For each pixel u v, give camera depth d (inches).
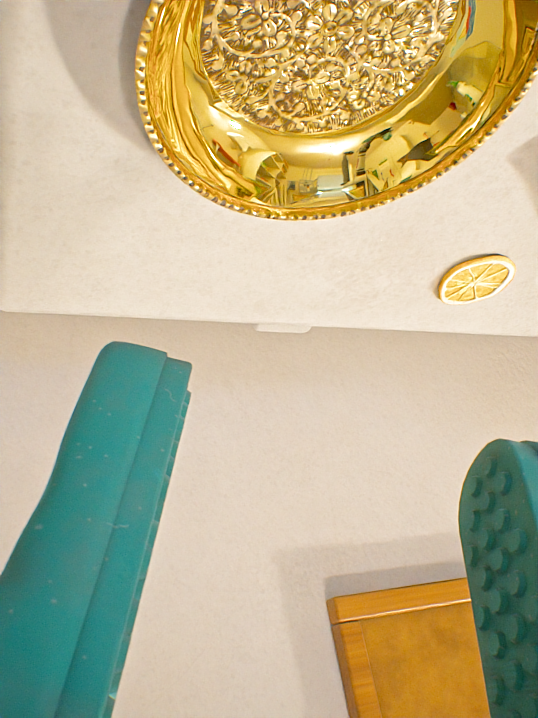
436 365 22.82
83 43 9.16
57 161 10.96
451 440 21.34
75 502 2.32
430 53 10.30
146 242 13.26
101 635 2.01
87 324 18.47
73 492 2.36
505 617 2.88
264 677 15.45
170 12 8.53
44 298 14.32
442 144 11.07
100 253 13.30
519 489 3.03
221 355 19.64
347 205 11.62
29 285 13.81
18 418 16.38
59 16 8.75
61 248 12.95
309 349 21.04
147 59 8.32
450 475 20.59
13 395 16.63
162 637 15.06
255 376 19.72
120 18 8.93
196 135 10.33
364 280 16.06
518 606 2.81
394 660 16.48
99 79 9.72
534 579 2.74
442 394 22.23
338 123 11.25
